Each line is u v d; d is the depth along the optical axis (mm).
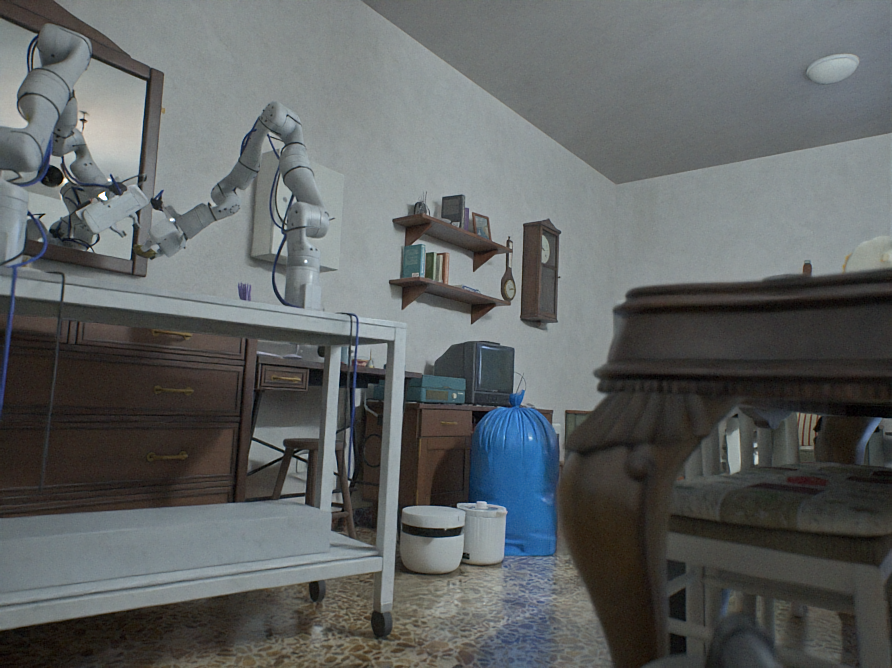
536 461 2824
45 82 1522
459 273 4041
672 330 881
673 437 812
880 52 3717
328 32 3239
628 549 804
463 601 2079
